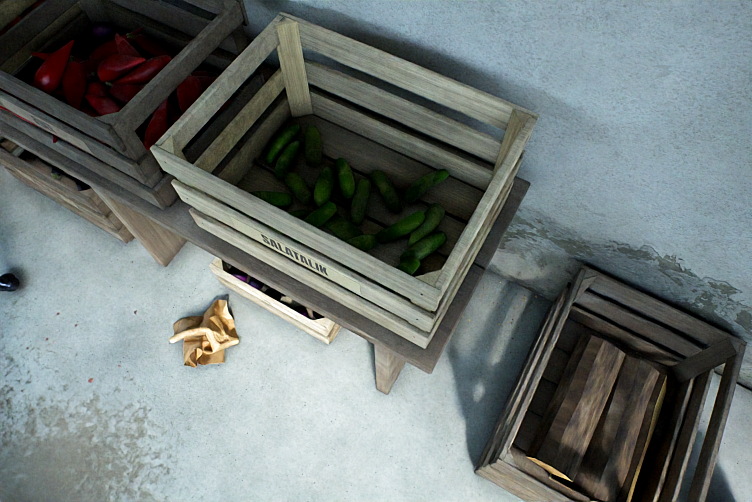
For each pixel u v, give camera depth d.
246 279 1.363
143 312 1.349
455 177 0.990
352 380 1.268
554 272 1.239
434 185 0.952
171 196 0.947
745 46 0.613
